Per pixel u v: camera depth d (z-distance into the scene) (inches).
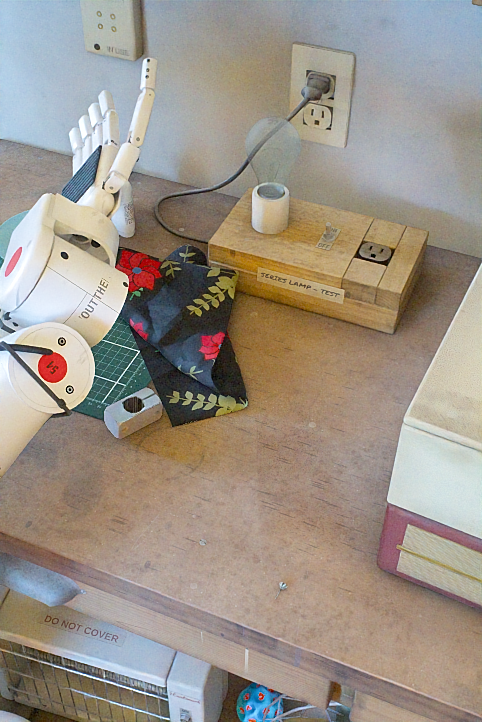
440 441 24.79
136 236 43.63
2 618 47.37
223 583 29.94
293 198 41.96
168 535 31.28
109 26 41.84
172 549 30.87
